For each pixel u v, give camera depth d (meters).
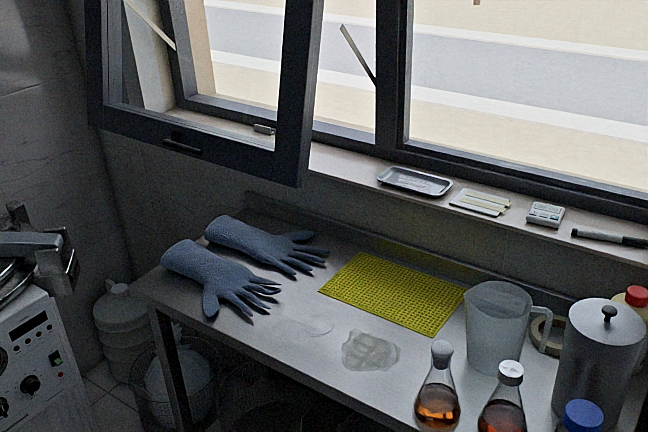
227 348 2.170
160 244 2.116
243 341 1.254
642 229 1.211
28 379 1.313
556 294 1.268
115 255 2.236
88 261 2.142
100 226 2.144
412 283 1.396
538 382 1.128
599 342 0.931
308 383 1.177
